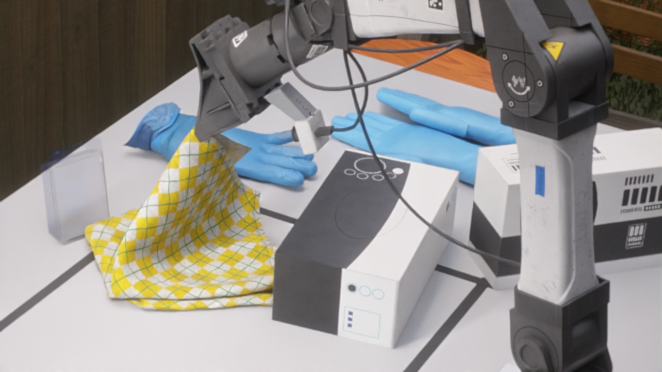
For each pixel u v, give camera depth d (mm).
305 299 1696
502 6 1360
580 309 1455
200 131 1722
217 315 1726
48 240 1834
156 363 1648
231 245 1836
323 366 1659
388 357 1677
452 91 2202
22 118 2341
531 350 1475
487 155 1778
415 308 1756
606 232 1801
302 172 1969
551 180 1411
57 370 1628
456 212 1932
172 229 1771
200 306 1727
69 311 1718
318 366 1658
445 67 2677
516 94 1380
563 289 1443
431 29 1465
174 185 1736
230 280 1772
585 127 1397
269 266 1805
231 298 1740
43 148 2426
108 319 1709
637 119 3361
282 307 1711
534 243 1451
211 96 1697
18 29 2269
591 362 1526
